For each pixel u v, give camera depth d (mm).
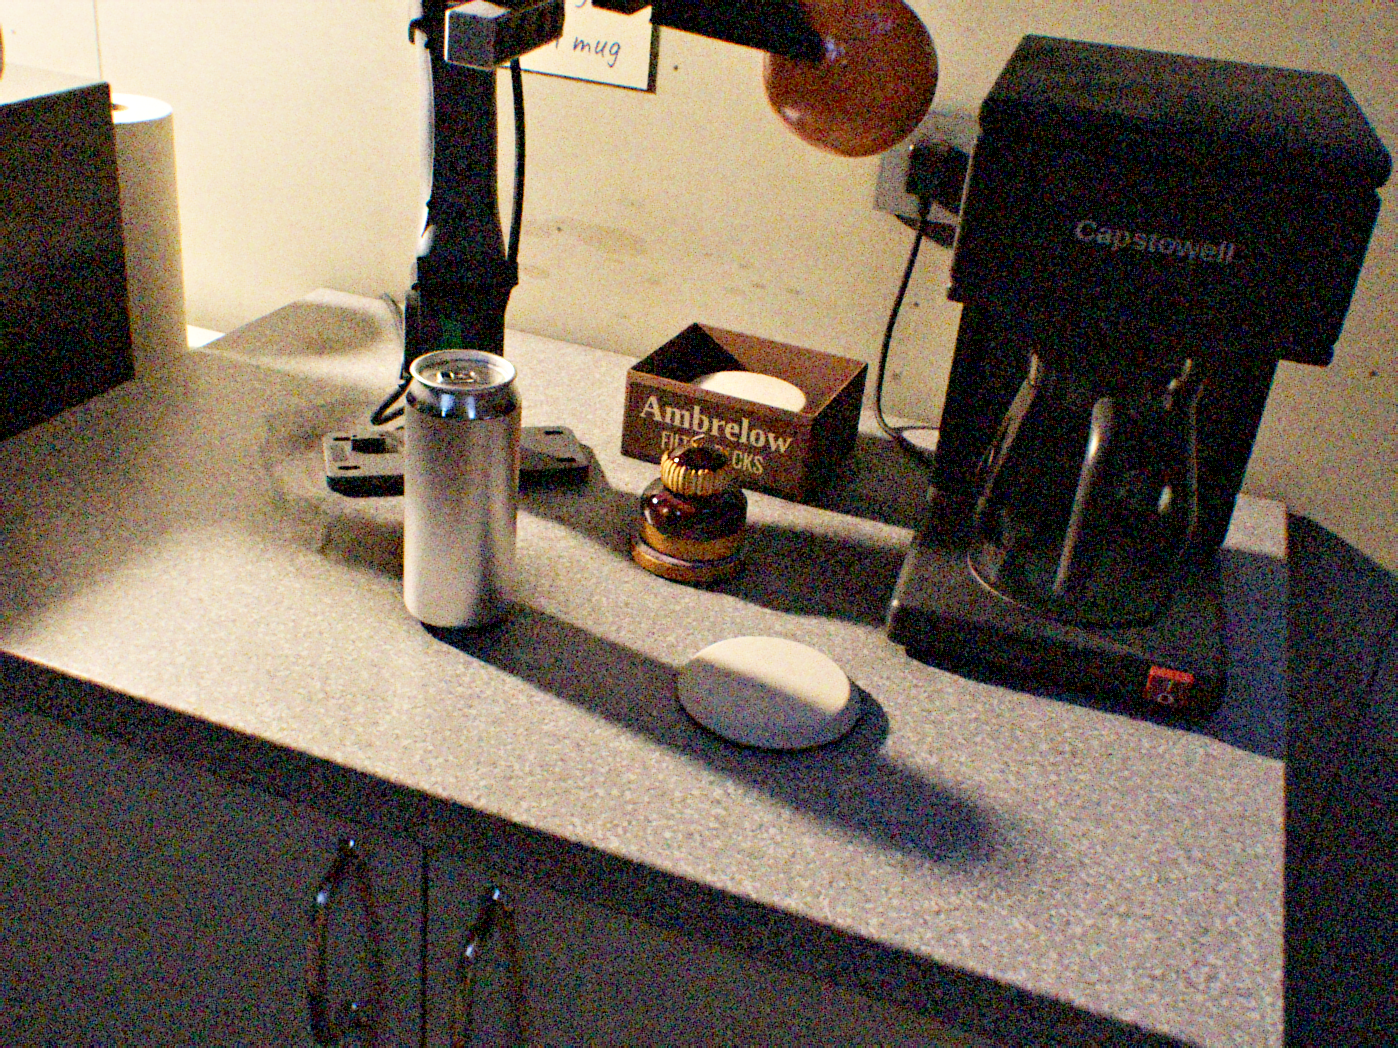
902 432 1202
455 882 819
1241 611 983
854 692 835
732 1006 781
